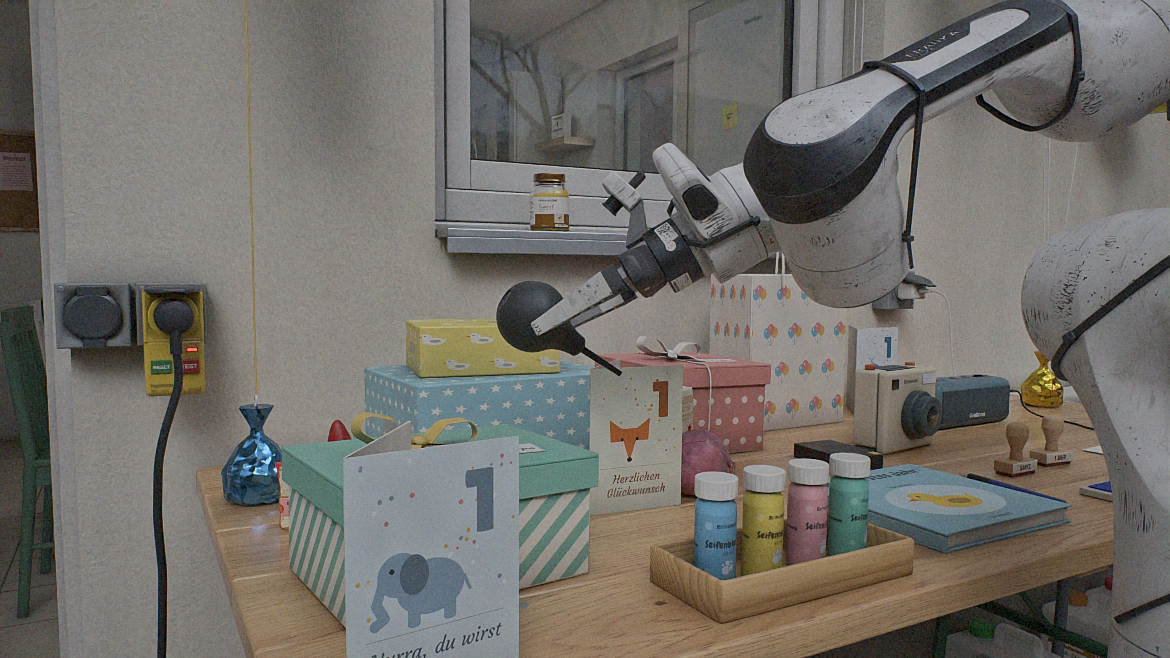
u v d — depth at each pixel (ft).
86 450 3.157
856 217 1.866
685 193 2.131
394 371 3.249
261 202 3.397
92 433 3.163
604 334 4.261
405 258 3.713
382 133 3.620
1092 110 1.964
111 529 3.219
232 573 2.142
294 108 3.432
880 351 4.629
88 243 3.109
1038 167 5.962
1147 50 1.916
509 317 2.342
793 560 2.138
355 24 3.528
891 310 5.313
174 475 3.315
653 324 4.407
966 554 2.319
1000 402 4.311
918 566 2.222
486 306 3.925
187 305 3.011
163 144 3.206
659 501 2.763
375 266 3.649
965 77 1.824
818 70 5.360
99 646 3.230
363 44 3.551
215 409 3.371
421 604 1.472
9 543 9.629
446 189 4.129
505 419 3.059
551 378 3.153
